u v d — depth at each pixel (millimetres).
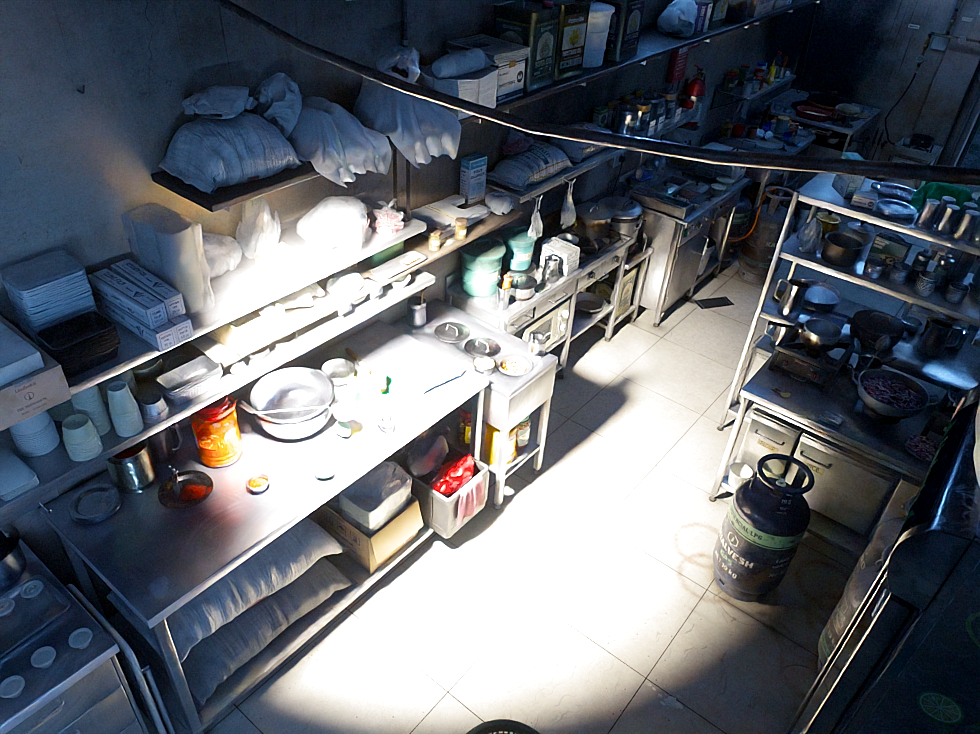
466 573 3543
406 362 3449
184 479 2779
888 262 3627
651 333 5313
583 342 5173
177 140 2371
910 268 3534
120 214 2428
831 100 6660
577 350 5091
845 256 3616
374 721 2944
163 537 2560
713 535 3820
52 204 2245
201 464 2849
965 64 6275
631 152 5177
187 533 2579
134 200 2446
